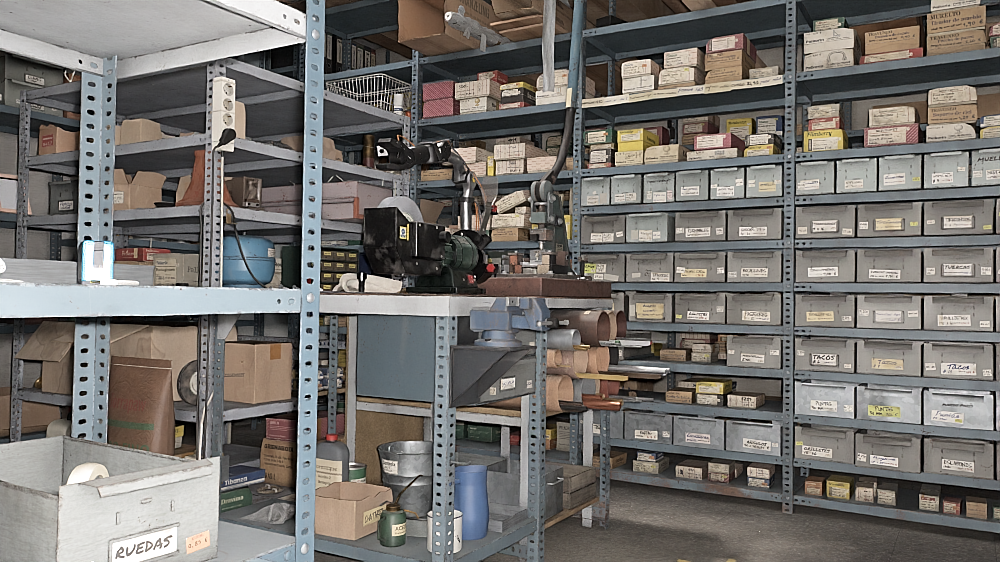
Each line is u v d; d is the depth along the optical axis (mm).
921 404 3002
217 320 2481
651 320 3500
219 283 2518
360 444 3003
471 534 2244
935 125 3028
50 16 1237
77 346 1411
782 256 3257
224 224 3095
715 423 3323
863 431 3249
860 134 4391
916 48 3059
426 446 2664
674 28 3685
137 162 3097
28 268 1105
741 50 3400
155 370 2465
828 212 3150
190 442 4559
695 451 3404
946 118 3015
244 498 2764
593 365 2651
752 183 3304
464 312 2108
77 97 3113
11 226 4240
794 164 3234
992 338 2879
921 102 4433
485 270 2449
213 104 2489
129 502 1005
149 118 3340
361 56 5778
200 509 1091
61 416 4293
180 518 1065
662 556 2640
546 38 3605
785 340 3231
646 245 3540
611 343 2601
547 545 2737
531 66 4310
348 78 4455
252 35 1288
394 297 2135
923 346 3137
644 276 3526
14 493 988
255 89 2943
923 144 3006
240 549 1151
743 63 3429
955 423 2911
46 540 945
